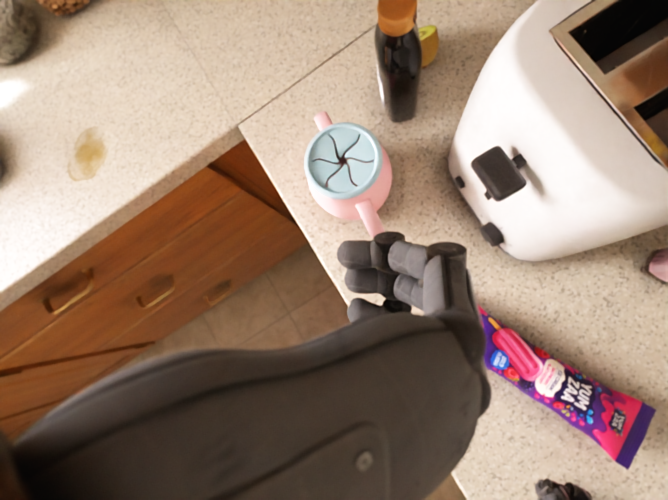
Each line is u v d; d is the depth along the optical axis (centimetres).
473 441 36.3
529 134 21.9
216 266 96.2
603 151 19.7
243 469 5.2
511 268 37.5
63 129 50.8
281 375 6.1
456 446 7.7
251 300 138.4
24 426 132.0
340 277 40.8
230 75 46.7
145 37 50.0
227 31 47.6
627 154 19.4
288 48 45.6
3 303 51.9
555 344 35.9
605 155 19.6
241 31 47.2
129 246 63.5
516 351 33.8
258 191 76.5
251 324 137.2
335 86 43.8
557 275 36.6
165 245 70.7
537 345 36.2
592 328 35.5
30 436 5.2
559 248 27.9
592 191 20.2
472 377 7.7
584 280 36.1
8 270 49.6
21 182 51.0
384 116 42.1
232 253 94.3
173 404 5.3
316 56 44.7
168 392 5.5
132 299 84.7
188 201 61.3
